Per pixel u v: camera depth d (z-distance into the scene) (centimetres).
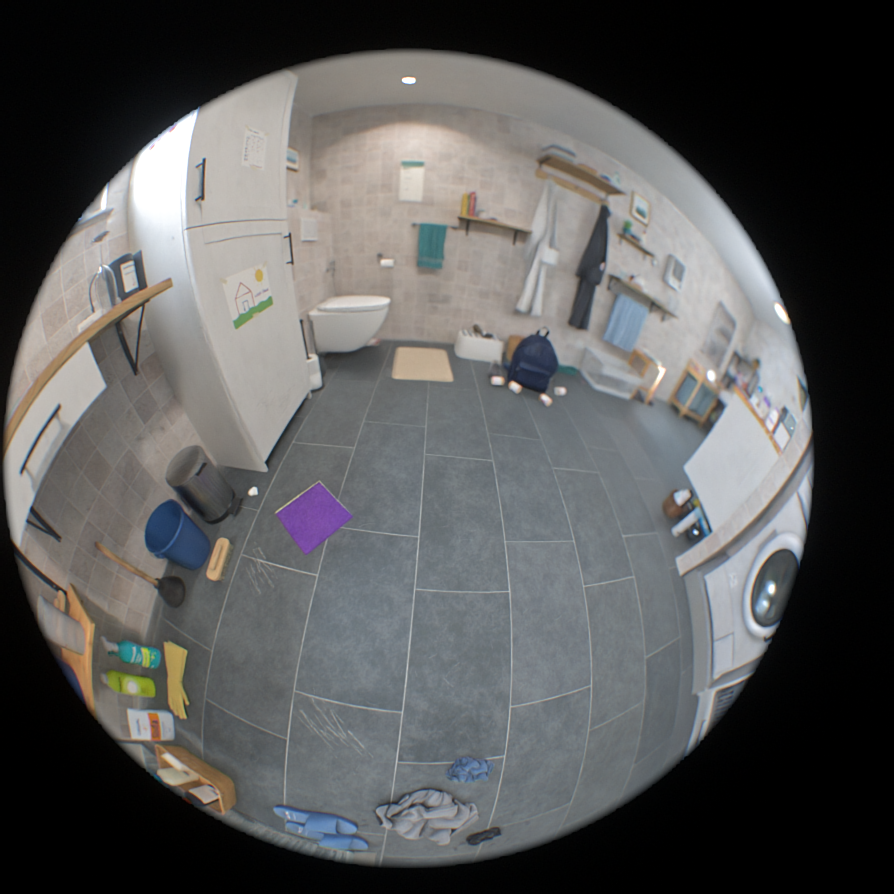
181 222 23.3
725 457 47.0
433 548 82.5
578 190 76.4
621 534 83.8
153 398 57.5
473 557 80.4
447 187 103.8
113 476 41.0
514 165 77.7
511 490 100.4
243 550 75.6
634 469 112.1
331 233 134.6
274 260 70.2
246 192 36.4
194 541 63.6
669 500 87.4
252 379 79.5
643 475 109.0
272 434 99.5
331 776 25.9
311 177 94.2
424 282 166.5
